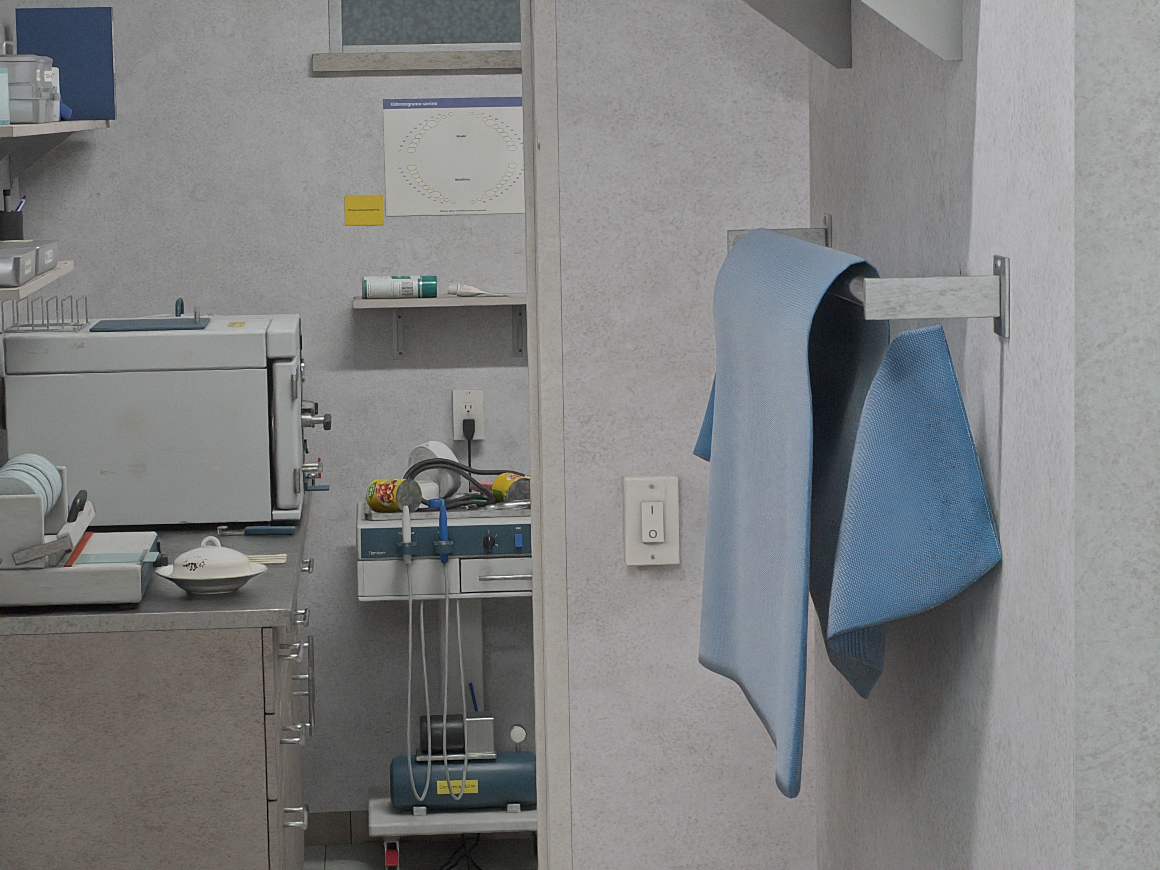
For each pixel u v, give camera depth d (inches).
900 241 88.29
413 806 264.83
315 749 279.71
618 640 155.61
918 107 84.83
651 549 153.76
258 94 272.69
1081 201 66.33
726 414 95.19
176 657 199.72
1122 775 67.85
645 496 153.44
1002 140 73.69
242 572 206.56
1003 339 74.19
